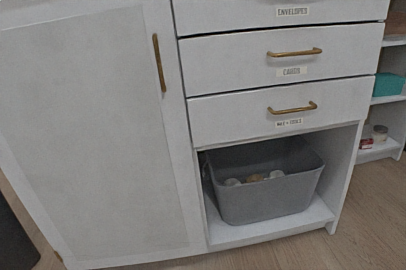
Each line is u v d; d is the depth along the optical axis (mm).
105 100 465
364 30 464
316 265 718
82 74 435
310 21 444
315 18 442
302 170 861
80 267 693
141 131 506
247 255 789
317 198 849
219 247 809
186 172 570
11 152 488
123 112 481
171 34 427
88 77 440
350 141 641
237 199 711
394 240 747
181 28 424
